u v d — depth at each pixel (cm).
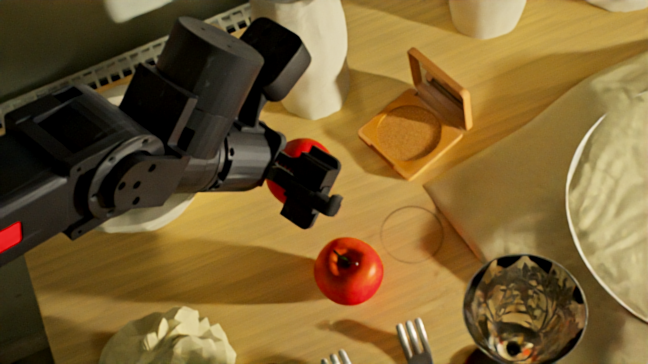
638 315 74.8
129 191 52.2
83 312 83.4
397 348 78.4
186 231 85.8
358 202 85.0
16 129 50.1
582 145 82.5
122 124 51.6
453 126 87.0
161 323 73.6
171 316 75.1
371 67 91.5
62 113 51.6
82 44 101.3
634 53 88.6
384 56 91.9
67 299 84.2
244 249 84.3
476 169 85.0
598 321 75.8
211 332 76.3
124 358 73.2
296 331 80.1
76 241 86.7
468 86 89.2
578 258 77.8
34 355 160.9
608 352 74.8
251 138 64.0
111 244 86.2
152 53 100.0
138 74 55.9
